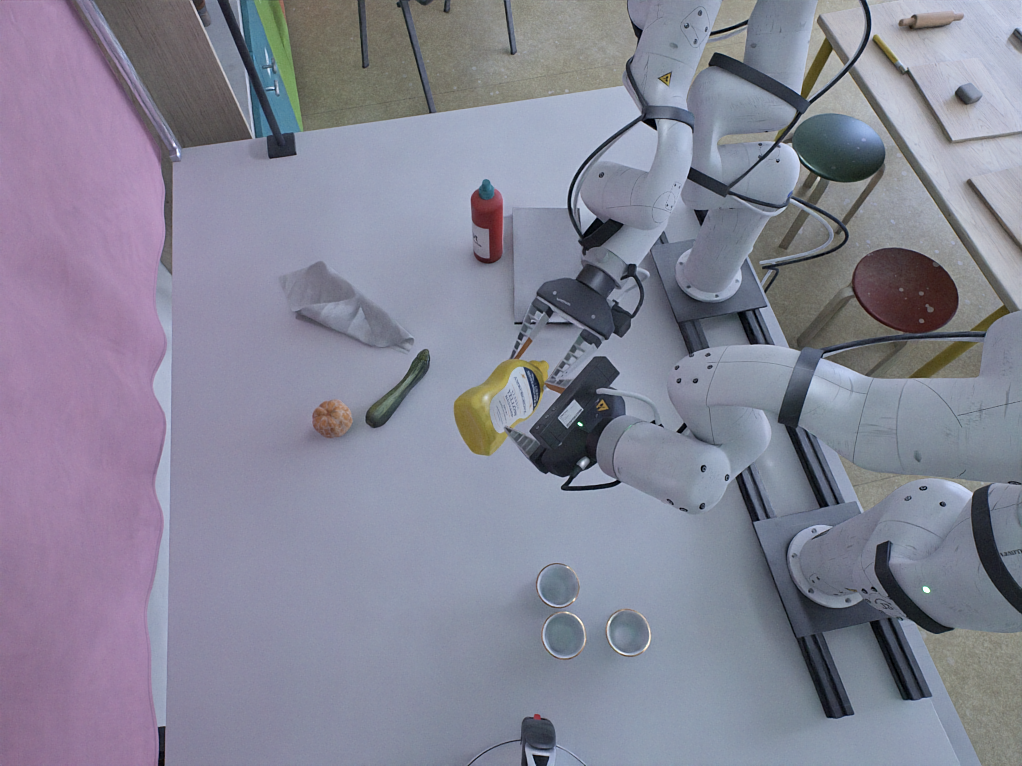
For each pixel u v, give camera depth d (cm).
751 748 94.3
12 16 95.4
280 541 106.4
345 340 122.6
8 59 90.0
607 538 106.9
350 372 119.7
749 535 107.3
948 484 76.0
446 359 121.0
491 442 89.4
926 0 208.3
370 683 97.5
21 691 71.5
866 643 100.4
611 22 294.0
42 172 94.5
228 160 141.4
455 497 109.7
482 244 124.6
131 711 90.4
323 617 101.4
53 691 76.5
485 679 97.8
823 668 96.0
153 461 110.1
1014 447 48.4
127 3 127.0
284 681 97.6
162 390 173.2
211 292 126.9
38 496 79.1
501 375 92.8
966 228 169.9
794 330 226.2
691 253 119.5
